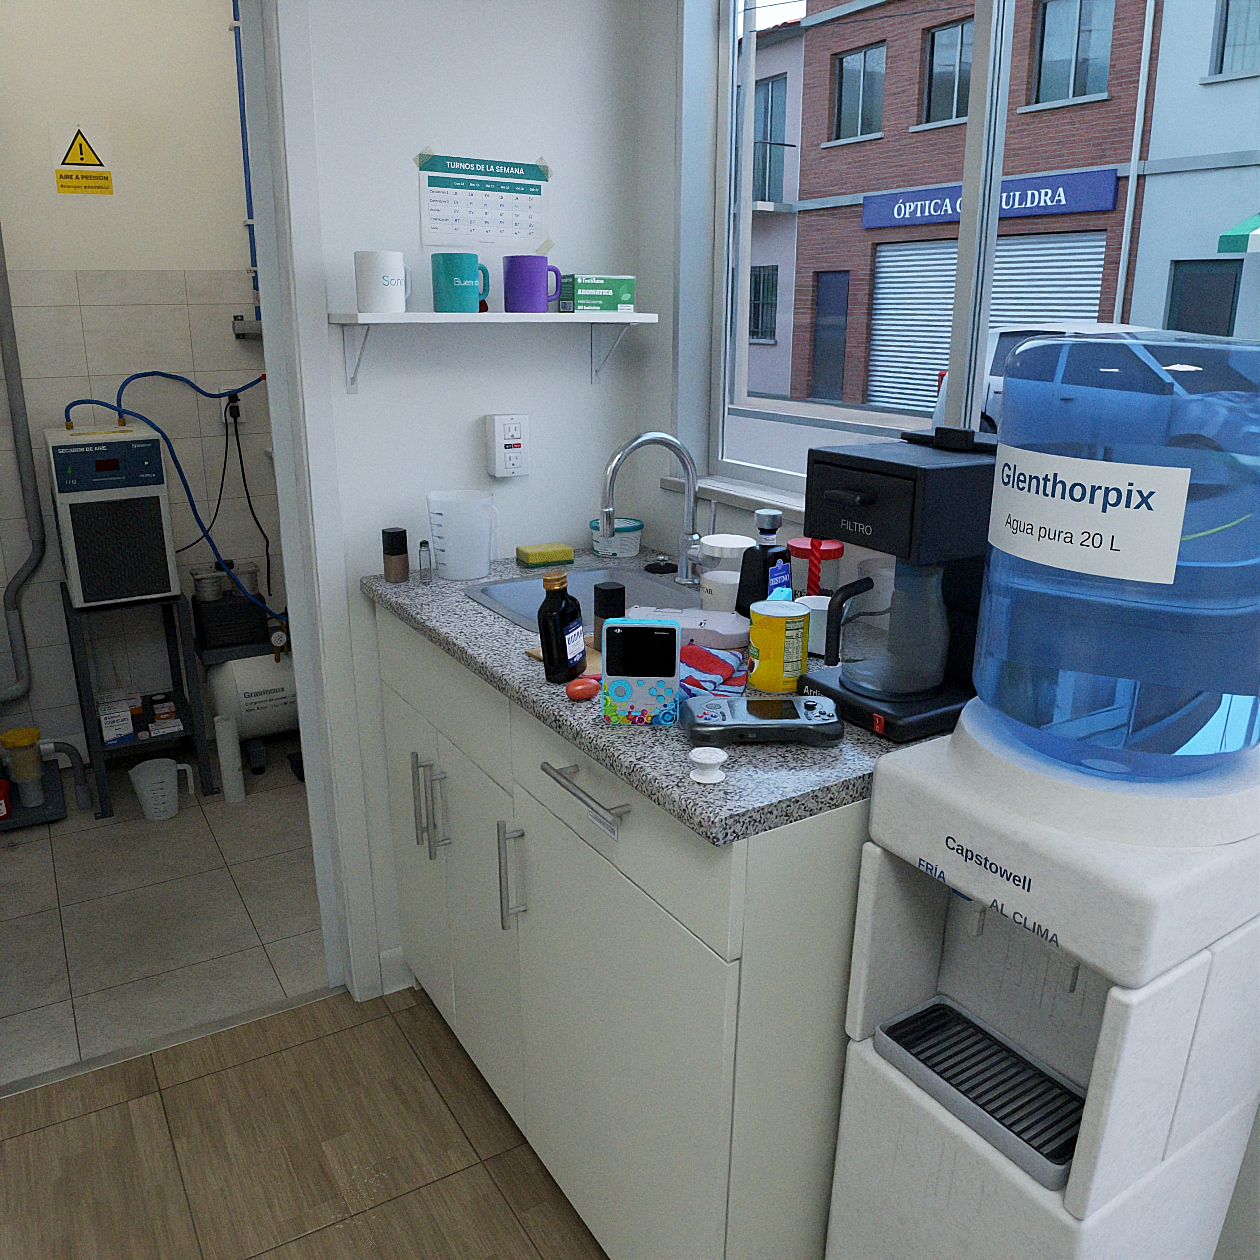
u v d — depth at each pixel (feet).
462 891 5.530
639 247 6.429
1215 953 2.778
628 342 6.600
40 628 9.853
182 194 9.520
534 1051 4.982
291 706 10.186
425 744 5.675
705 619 4.803
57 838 8.853
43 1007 6.634
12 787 9.482
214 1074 6.084
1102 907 2.603
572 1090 4.643
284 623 11.163
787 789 3.323
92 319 9.398
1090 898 2.632
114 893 8.017
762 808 3.216
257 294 9.878
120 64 8.949
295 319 5.461
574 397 6.498
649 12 5.942
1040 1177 2.940
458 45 5.534
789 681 4.155
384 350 5.777
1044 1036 3.342
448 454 6.149
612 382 6.615
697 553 5.724
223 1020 6.562
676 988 3.648
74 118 8.876
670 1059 3.773
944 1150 3.250
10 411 9.141
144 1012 6.624
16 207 8.825
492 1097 5.954
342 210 5.450
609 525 5.489
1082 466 2.577
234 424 10.171
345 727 6.212
